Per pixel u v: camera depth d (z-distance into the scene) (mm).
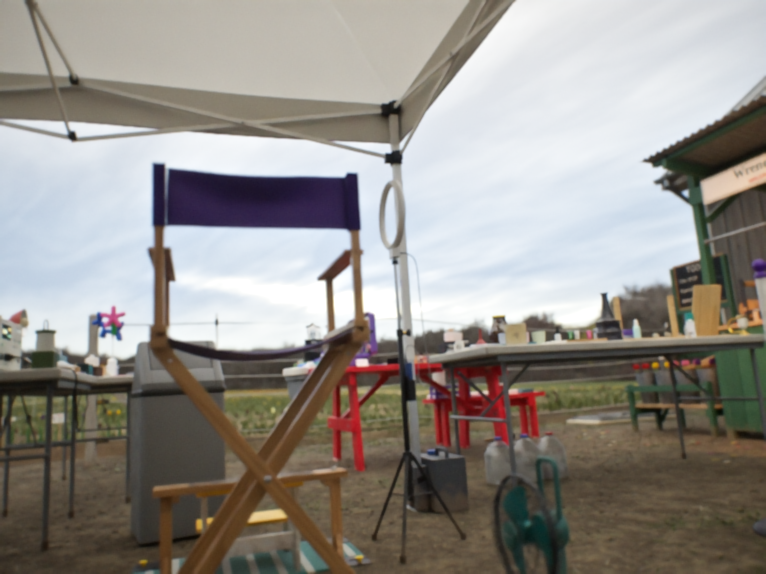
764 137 4651
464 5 2377
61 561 2271
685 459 3855
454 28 2479
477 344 3270
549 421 7572
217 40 2701
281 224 1607
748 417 4646
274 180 1599
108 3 2482
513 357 2909
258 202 1612
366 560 2015
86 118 2715
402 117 3106
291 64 2879
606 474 3449
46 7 2452
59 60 2651
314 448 6172
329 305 1957
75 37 2581
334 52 2885
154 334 1437
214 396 2638
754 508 2422
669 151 5014
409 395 2230
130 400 3615
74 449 3209
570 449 4762
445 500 2706
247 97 2959
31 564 2255
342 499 3194
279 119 2954
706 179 4986
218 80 2872
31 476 5268
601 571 1763
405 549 1995
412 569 1895
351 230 1650
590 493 2937
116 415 18125
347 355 1630
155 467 2474
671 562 1806
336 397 4949
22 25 2494
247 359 1825
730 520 2256
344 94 3078
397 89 3067
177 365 1474
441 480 2717
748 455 3860
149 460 2468
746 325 3434
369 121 3135
